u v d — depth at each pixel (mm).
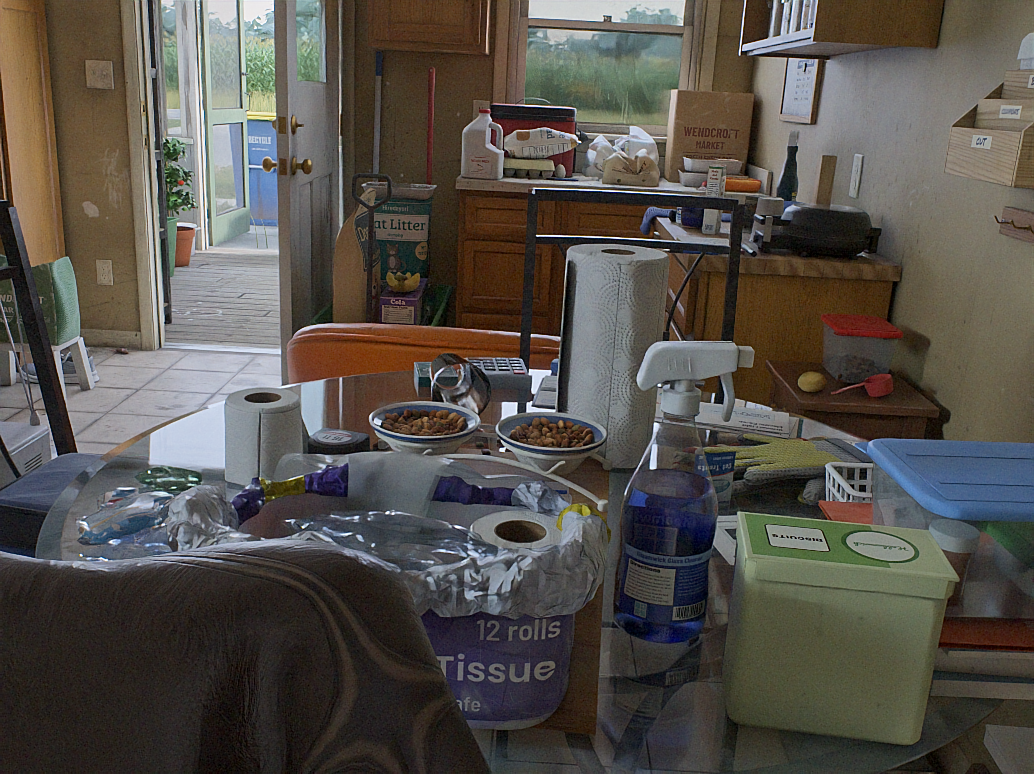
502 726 730
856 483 1209
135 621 373
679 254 2439
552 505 860
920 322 2166
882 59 2510
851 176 2691
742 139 3934
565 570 679
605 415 1287
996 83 1864
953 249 2016
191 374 4190
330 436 1267
